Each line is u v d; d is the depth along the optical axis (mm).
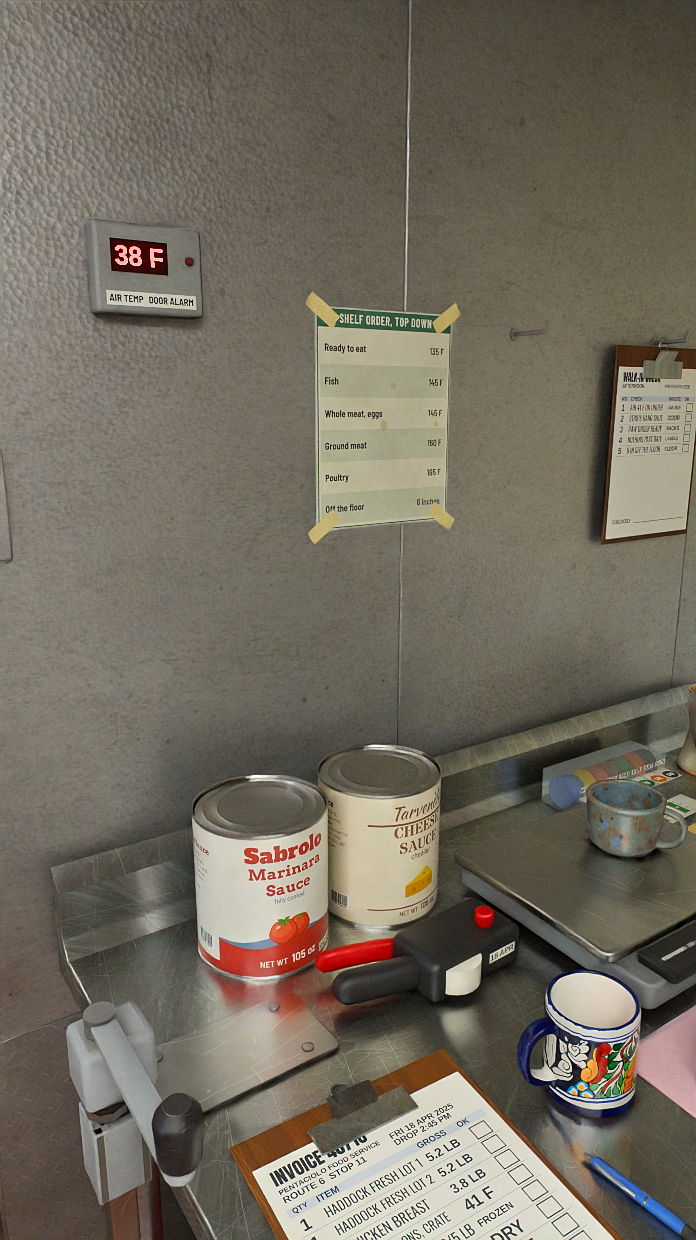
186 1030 865
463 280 1158
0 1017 1007
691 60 1312
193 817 938
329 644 1160
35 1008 1029
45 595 933
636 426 1388
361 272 1068
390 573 1193
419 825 1015
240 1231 655
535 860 1082
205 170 933
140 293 894
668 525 1490
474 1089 787
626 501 1414
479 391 1214
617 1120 756
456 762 1291
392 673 1234
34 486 903
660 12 1256
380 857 1008
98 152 869
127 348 927
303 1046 834
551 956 981
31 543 913
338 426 1094
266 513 1064
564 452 1336
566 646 1435
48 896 1009
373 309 1089
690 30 1297
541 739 1386
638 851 1080
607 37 1210
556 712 1457
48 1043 1047
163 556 1000
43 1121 1066
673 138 1325
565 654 1438
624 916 964
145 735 1035
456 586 1268
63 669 961
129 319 921
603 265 1298
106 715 1002
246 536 1055
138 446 956
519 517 1311
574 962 970
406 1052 836
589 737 1441
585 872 1054
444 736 1319
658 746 1551
